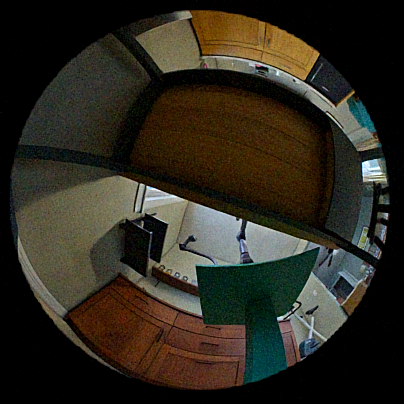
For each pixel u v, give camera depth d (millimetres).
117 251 652
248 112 345
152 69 243
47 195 126
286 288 252
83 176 306
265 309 211
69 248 244
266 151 349
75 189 277
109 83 172
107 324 183
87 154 239
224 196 297
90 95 137
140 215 875
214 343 285
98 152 345
